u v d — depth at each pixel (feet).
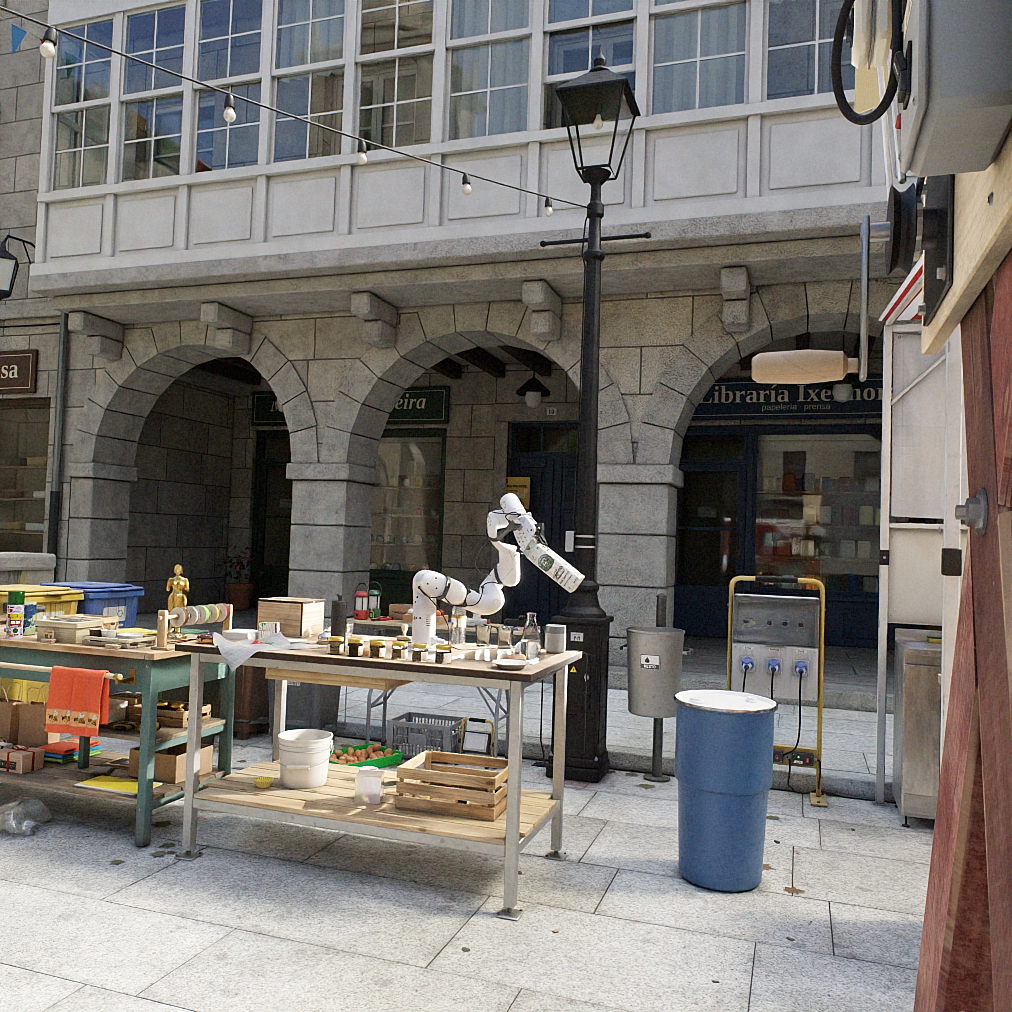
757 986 8.515
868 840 12.964
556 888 10.765
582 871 11.353
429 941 9.229
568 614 15.957
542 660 10.970
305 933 9.316
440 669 10.164
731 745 10.717
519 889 10.696
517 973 8.611
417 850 11.914
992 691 1.733
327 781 12.109
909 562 14.981
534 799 11.594
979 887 2.052
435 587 11.350
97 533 32.086
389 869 11.196
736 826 10.761
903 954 9.301
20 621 12.654
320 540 28.604
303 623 12.539
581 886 10.855
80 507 31.910
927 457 14.908
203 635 11.476
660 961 8.963
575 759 15.720
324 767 11.903
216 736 18.150
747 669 14.873
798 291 24.039
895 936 9.733
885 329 15.141
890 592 15.055
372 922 9.638
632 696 15.251
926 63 1.450
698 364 24.829
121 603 19.513
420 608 11.541
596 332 16.344
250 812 11.067
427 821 10.541
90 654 12.124
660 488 25.077
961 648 2.074
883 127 2.825
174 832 12.289
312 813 10.780
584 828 13.075
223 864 11.174
